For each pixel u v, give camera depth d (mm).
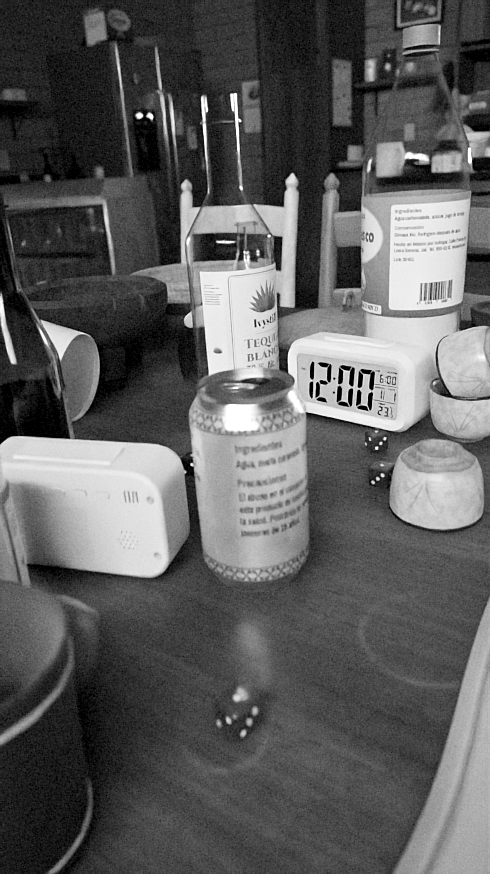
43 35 4476
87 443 414
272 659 331
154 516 380
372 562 405
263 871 233
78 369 667
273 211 1501
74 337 633
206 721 297
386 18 4817
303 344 616
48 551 415
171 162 4718
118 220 3161
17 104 4131
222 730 292
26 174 4370
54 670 205
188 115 4784
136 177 3376
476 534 427
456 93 2609
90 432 639
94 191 3030
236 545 366
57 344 623
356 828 245
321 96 4662
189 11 5612
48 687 205
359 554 414
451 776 261
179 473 401
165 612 372
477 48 4026
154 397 725
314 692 309
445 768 264
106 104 4322
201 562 417
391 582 385
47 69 4493
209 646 343
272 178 5103
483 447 550
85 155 4579
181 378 785
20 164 4493
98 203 3030
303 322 906
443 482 421
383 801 255
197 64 4772
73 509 395
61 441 420
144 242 3472
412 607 362
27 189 3135
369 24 4896
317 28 4510
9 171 4435
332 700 304
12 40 4291
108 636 356
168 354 890
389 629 347
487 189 2114
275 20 4650
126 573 404
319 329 869
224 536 367
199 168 4987
